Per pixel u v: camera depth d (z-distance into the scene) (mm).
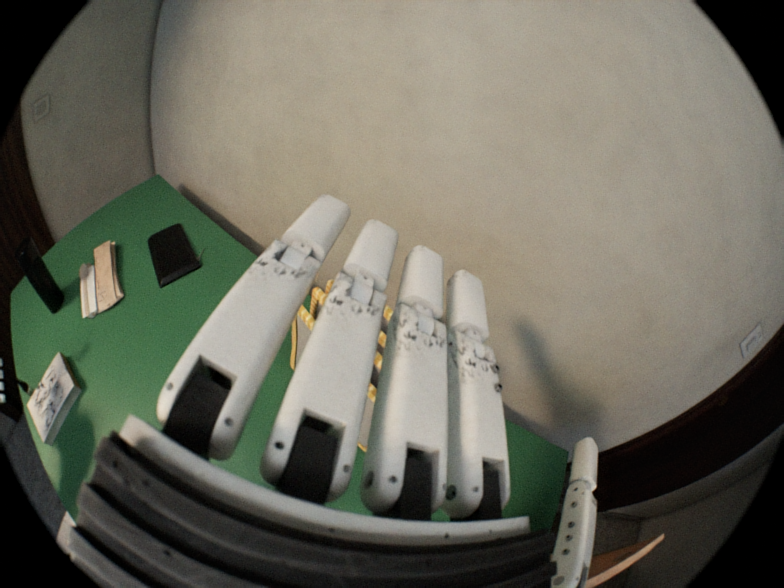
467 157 329
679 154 151
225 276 487
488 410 59
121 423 223
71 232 334
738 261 130
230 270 500
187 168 669
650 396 361
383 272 76
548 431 595
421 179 382
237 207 645
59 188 323
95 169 486
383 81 305
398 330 68
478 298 94
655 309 284
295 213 551
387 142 367
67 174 339
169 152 677
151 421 258
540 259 363
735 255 133
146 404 270
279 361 422
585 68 170
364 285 71
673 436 576
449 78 267
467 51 230
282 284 55
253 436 326
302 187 498
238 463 288
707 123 87
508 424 475
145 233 463
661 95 122
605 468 942
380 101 328
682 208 186
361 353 53
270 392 382
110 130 457
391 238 89
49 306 196
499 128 283
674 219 203
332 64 310
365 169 414
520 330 457
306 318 273
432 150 346
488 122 285
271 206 575
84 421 171
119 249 403
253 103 413
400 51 264
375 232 87
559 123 238
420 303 80
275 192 541
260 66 348
